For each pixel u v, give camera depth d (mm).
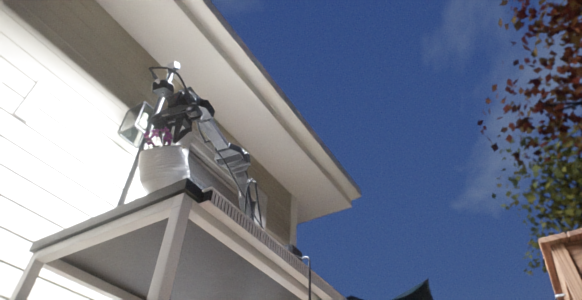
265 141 3235
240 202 1430
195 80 2797
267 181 3435
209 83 2814
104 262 1170
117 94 2263
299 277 1182
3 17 1813
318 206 3889
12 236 1525
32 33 1916
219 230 970
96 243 1028
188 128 1120
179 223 857
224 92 2871
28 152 1695
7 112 1676
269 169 3492
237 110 2995
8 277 1464
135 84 2422
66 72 2010
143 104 2162
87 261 1168
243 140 3231
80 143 1936
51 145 1799
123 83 2335
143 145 1236
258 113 3013
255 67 2802
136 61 2502
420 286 4534
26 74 1813
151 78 2572
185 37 2546
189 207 903
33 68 1855
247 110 2993
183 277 1232
